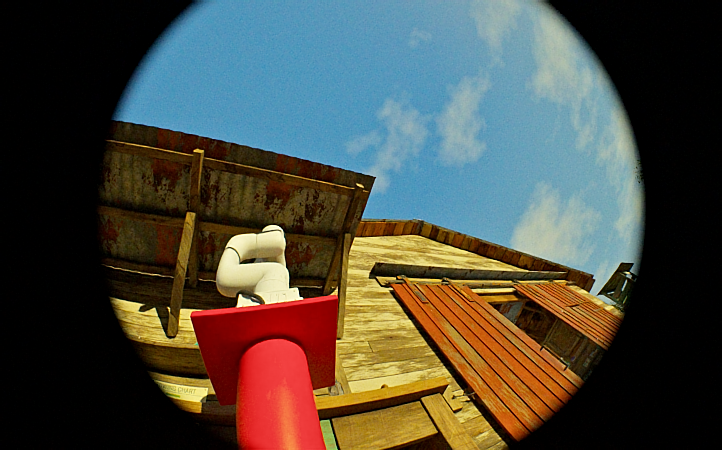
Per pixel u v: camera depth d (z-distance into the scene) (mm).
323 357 411
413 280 2662
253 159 1456
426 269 2842
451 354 1592
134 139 1168
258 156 1467
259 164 1485
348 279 2358
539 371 1571
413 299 2197
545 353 1807
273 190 1585
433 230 4641
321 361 412
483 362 1576
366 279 2455
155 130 1205
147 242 1447
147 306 1272
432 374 1455
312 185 1599
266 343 343
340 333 1563
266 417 239
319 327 387
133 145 1147
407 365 1485
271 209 1645
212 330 321
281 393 271
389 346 1618
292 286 1992
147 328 1127
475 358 1602
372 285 2372
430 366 1520
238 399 276
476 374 1448
